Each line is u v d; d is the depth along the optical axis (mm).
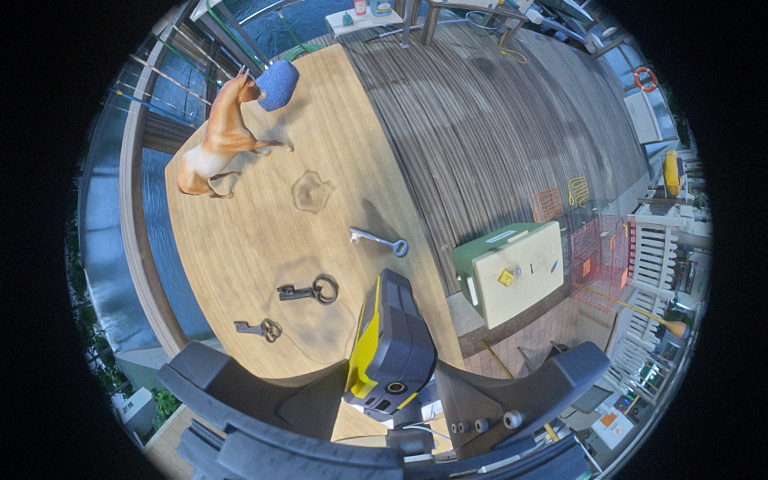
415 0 535
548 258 769
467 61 921
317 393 64
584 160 1061
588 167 1077
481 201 1109
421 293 280
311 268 269
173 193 232
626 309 712
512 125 1021
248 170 240
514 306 802
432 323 289
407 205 259
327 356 296
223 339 290
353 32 845
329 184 250
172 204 236
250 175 241
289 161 242
